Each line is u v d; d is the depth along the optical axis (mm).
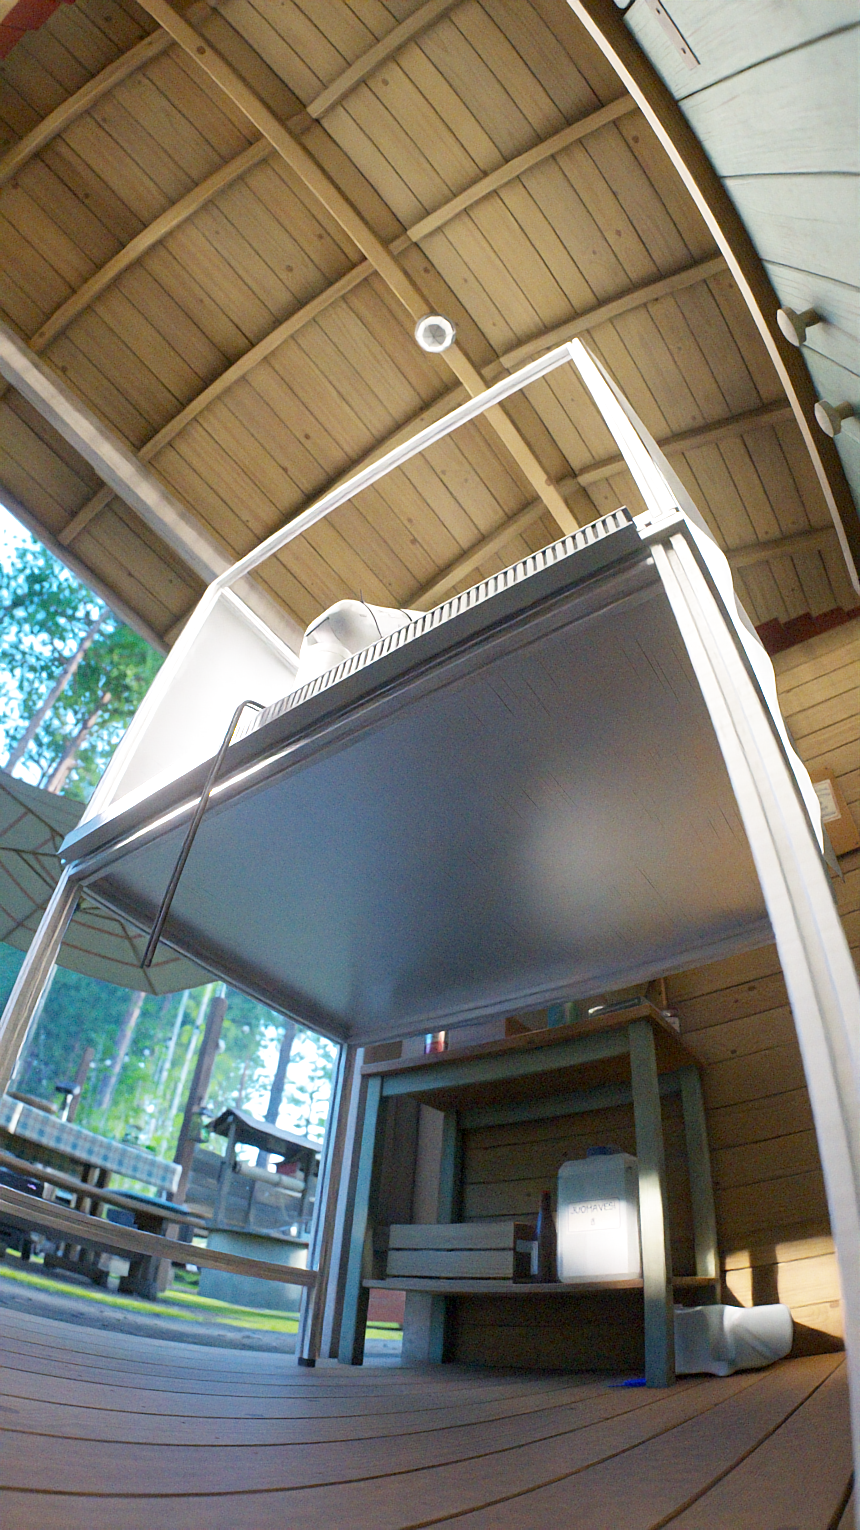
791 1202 1282
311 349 2016
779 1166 1356
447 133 1536
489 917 1217
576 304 1905
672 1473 364
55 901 1125
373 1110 1685
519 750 915
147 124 1458
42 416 1891
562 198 1618
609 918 1201
